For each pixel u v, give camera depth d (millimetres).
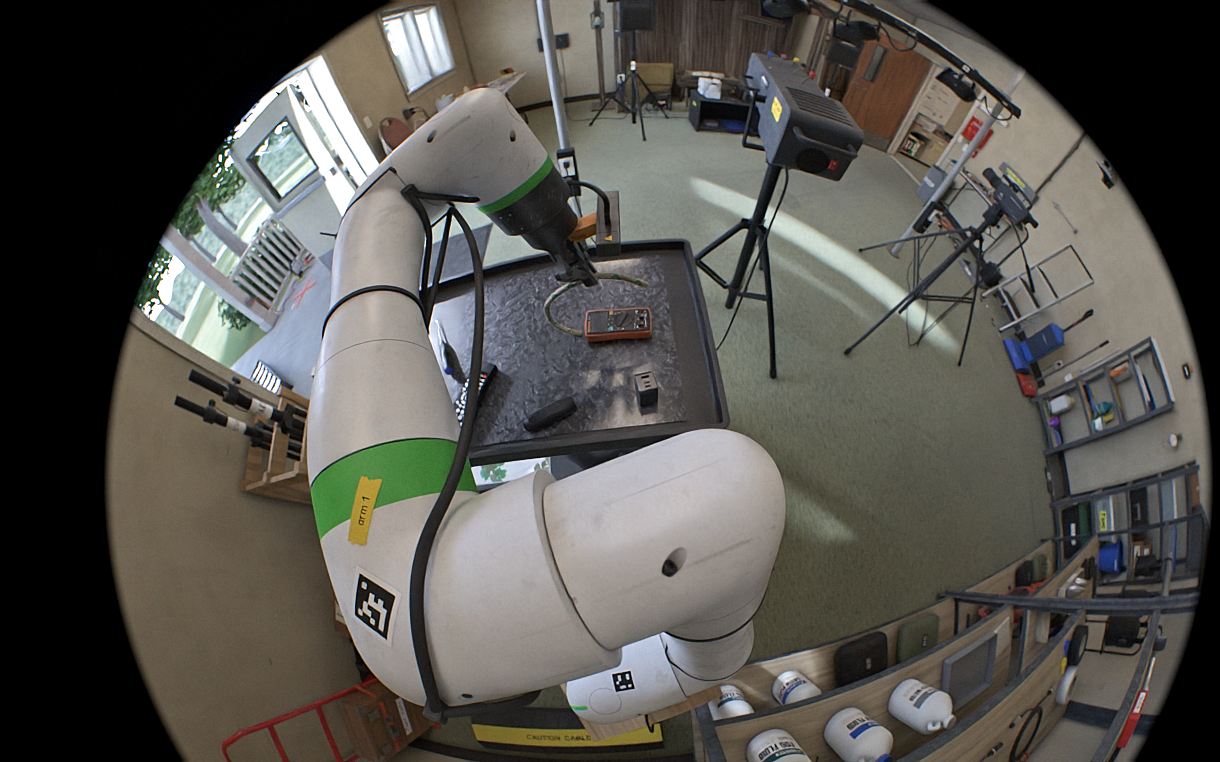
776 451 1502
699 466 157
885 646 1166
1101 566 874
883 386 1593
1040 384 1693
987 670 793
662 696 438
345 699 784
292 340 1595
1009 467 1553
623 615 146
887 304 1713
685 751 1245
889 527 1455
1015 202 454
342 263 151
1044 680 394
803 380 1573
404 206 178
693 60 1714
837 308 1675
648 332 614
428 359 189
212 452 441
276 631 672
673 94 2311
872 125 1977
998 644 817
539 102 2184
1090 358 968
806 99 373
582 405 608
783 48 1300
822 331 1636
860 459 1511
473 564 133
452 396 607
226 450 523
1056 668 398
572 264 412
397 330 167
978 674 797
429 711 124
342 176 871
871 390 1583
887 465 1511
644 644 482
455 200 215
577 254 392
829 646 1237
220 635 339
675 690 439
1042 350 1393
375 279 162
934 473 1515
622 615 146
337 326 143
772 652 1343
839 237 1816
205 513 392
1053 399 1550
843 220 1868
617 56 1355
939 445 1547
